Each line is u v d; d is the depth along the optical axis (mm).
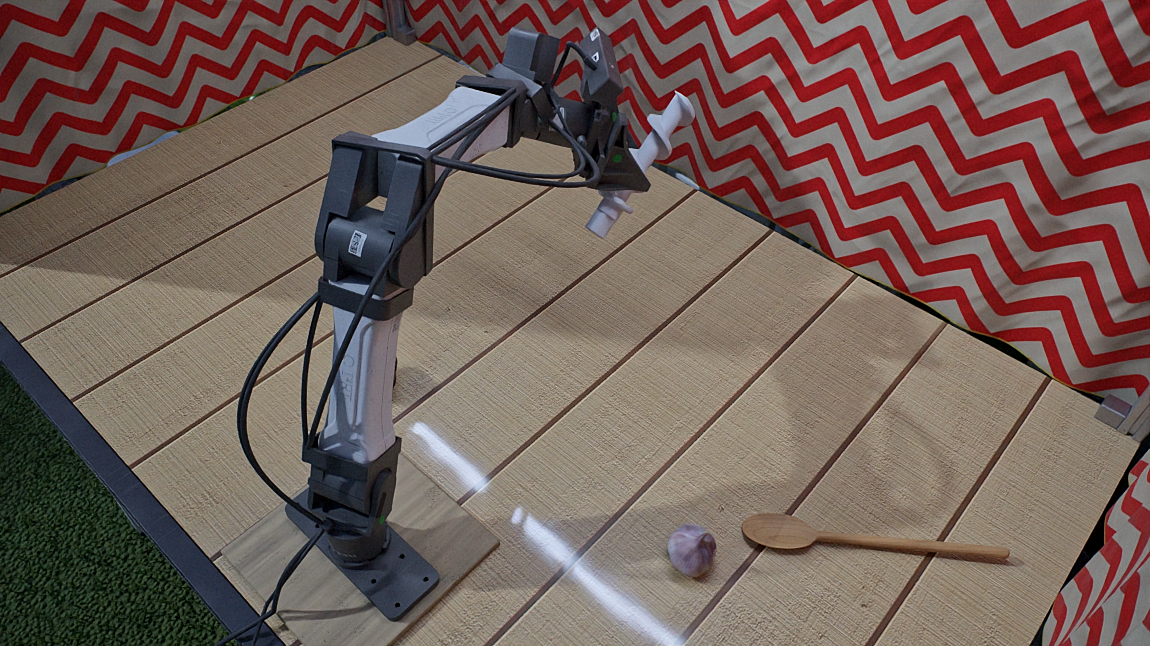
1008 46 1003
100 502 2004
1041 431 1126
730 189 1423
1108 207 1029
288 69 1673
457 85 945
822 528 1024
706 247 1363
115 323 1236
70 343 1209
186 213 1404
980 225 1151
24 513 1982
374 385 851
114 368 1179
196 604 1838
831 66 1180
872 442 1110
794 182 1331
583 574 980
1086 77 961
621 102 1495
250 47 1586
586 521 1027
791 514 1037
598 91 970
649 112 1450
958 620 949
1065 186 1047
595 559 993
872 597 966
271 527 1005
